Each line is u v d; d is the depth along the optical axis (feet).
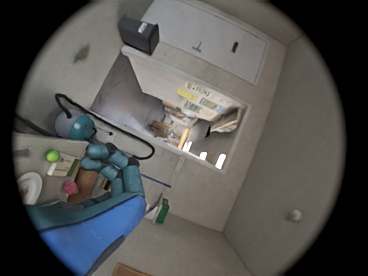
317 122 4.070
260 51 7.248
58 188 2.379
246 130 6.961
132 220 0.321
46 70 3.398
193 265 3.596
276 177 4.960
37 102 3.569
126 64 7.759
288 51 7.166
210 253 4.488
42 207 0.182
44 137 1.713
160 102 23.523
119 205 0.313
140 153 6.472
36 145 1.580
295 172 4.247
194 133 29.935
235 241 5.456
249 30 7.198
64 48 3.628
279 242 3.660
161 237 4.362
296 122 5.014
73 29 3.539
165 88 9.933
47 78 3.564
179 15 6.927
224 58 7.029
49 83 3.717
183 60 6.826
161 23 6.821
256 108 7.059
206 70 6.907
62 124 4.405
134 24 5.469
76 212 0.235
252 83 7.051
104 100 7.275
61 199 2.593
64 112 4.522
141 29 5.462
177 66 6.787
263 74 7.186
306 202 3.457
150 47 5.969
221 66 6.939
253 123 7.010
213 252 4.613
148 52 6.436
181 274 3.107
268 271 3.428
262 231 4.459
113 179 0.521
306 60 5.427
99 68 5.718
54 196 2.326
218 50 7.021
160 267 3.093
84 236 0.203
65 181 2.537
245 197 6.184
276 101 6.810
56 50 3.386
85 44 4.351
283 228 3.774
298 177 4.062
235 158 6.853
